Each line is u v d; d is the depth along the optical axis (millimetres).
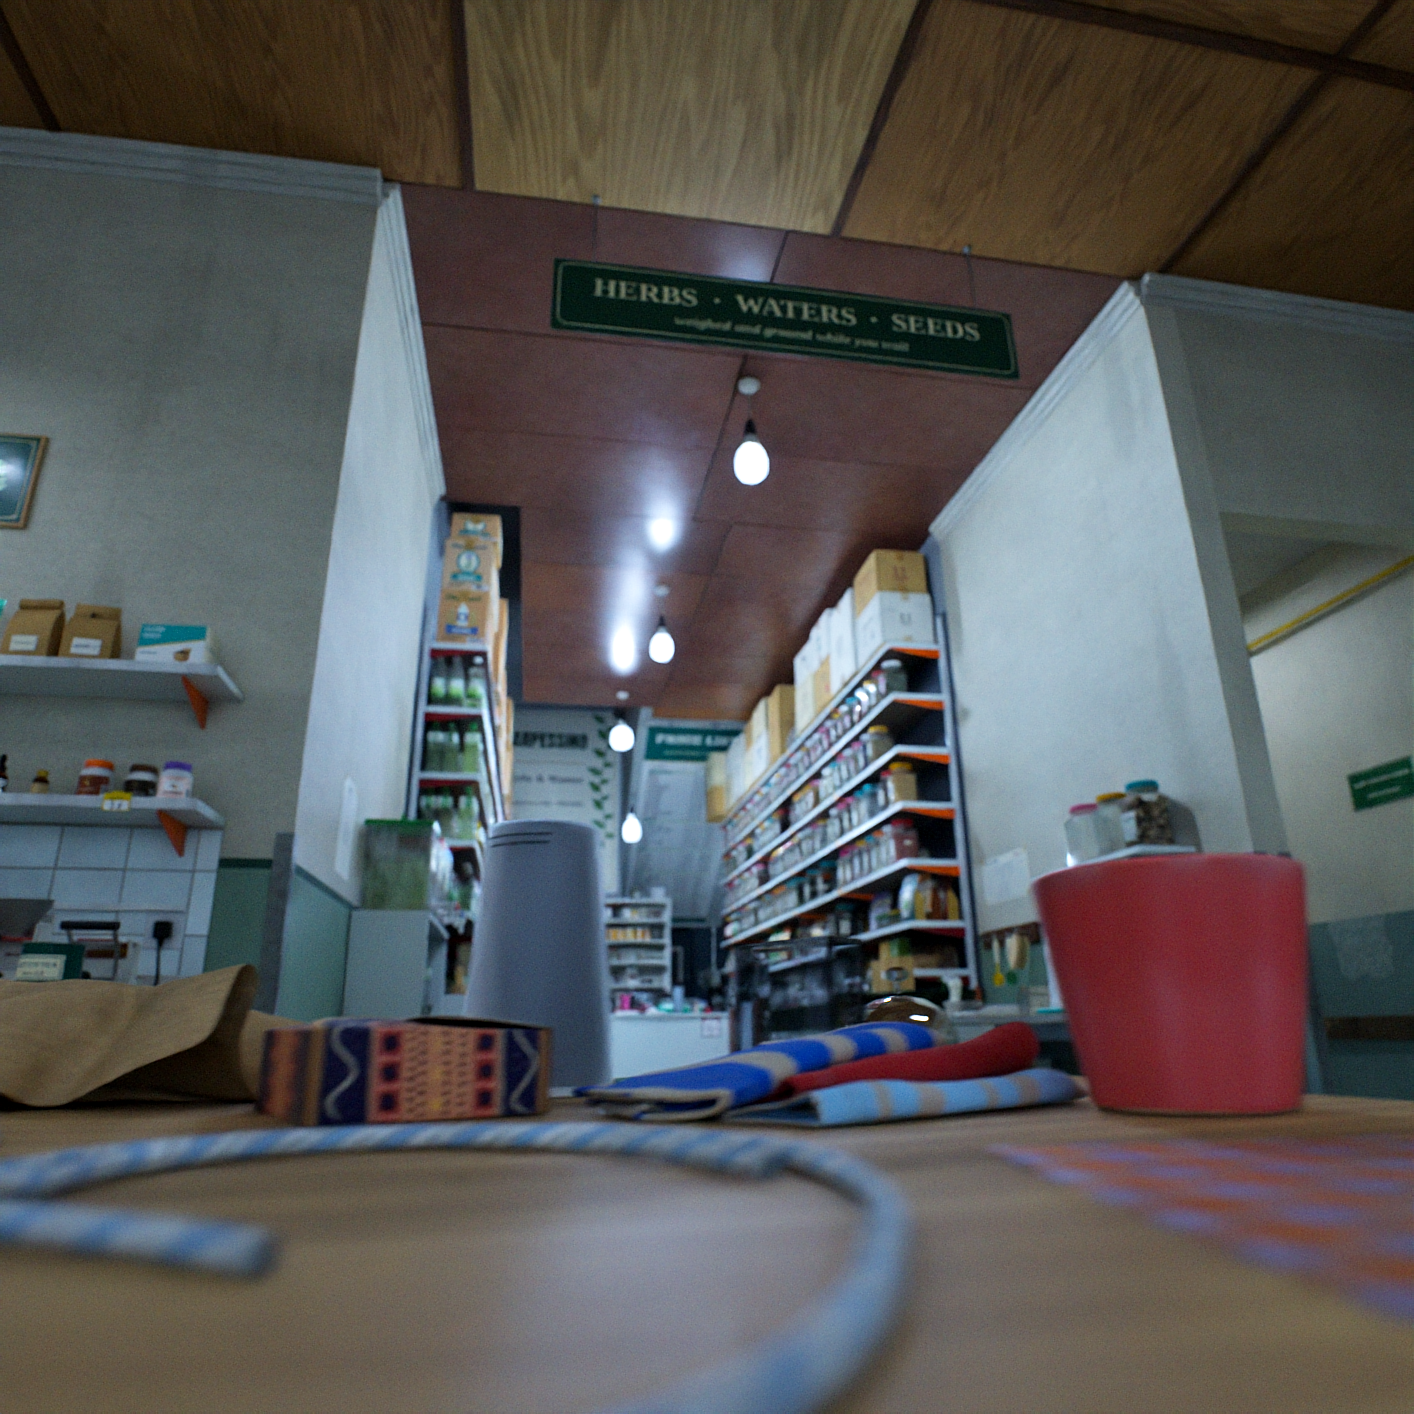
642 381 3941
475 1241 164
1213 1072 351
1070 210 3114
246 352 2693
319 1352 107
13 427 2503
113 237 2738
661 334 2914
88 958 1884
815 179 2994
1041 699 3984
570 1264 148
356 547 2885
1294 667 4247
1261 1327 110
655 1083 400
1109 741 3485
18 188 2737
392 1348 109
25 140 2755
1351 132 2826
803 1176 233
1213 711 2940
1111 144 2873
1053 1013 2796
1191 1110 352
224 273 2763
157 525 2486
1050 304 3530
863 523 5086
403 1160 269
